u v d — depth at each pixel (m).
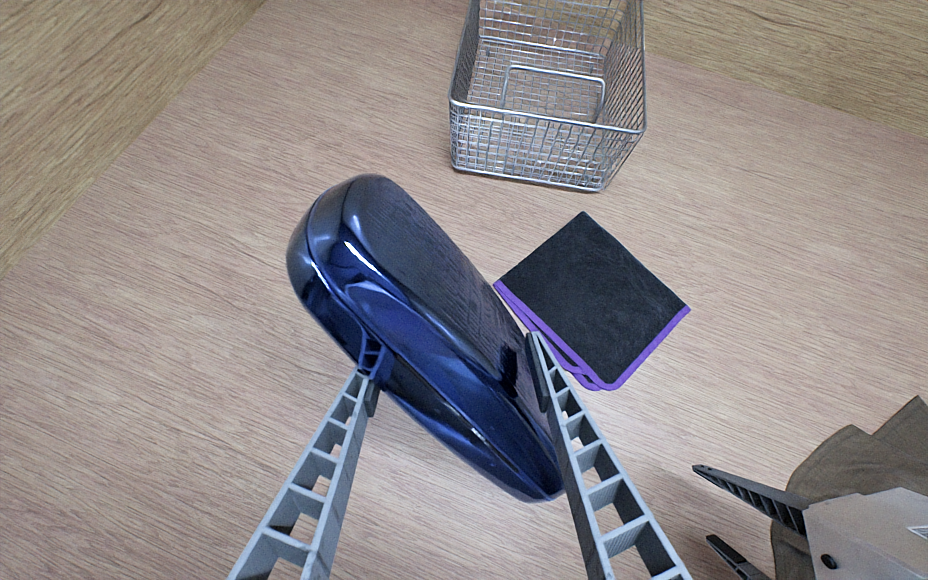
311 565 0.070
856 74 0.523
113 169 0.463
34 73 0.371
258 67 0.538
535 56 0.560
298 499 0.085
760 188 0.508
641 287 0.434
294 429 0.367
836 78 0.536
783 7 0.489
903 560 0.142
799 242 0.479
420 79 0.547
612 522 0.353
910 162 0.540
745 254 0.468
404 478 0.357
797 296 0.451
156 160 0.472
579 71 0.551
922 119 0.541
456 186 0.482
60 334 0.388
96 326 0.393
